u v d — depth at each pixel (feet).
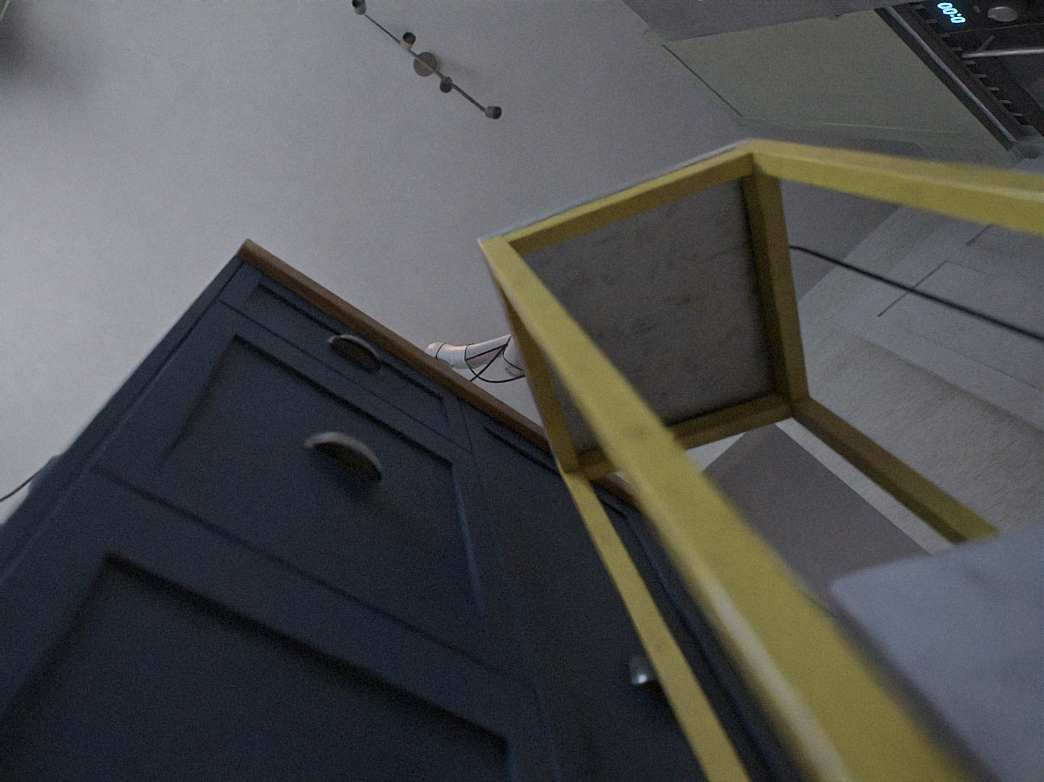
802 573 10.322
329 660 1.120
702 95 7.228
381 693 1.141
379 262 7.996
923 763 0.437
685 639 2.167
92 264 7.945
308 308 2.476
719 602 0.604
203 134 7.317
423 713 1.163
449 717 1.190
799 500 9.693
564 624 1.744
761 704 2.070
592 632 1.805
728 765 1.290
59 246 7.842
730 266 2.079
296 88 7.127
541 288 1.479
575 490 2.197
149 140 7.335
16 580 0.876
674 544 0.713
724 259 2.069
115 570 1.009
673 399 2.287
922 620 0.664
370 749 1.030
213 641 1.013
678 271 2.083
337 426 1.868
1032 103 3.207
